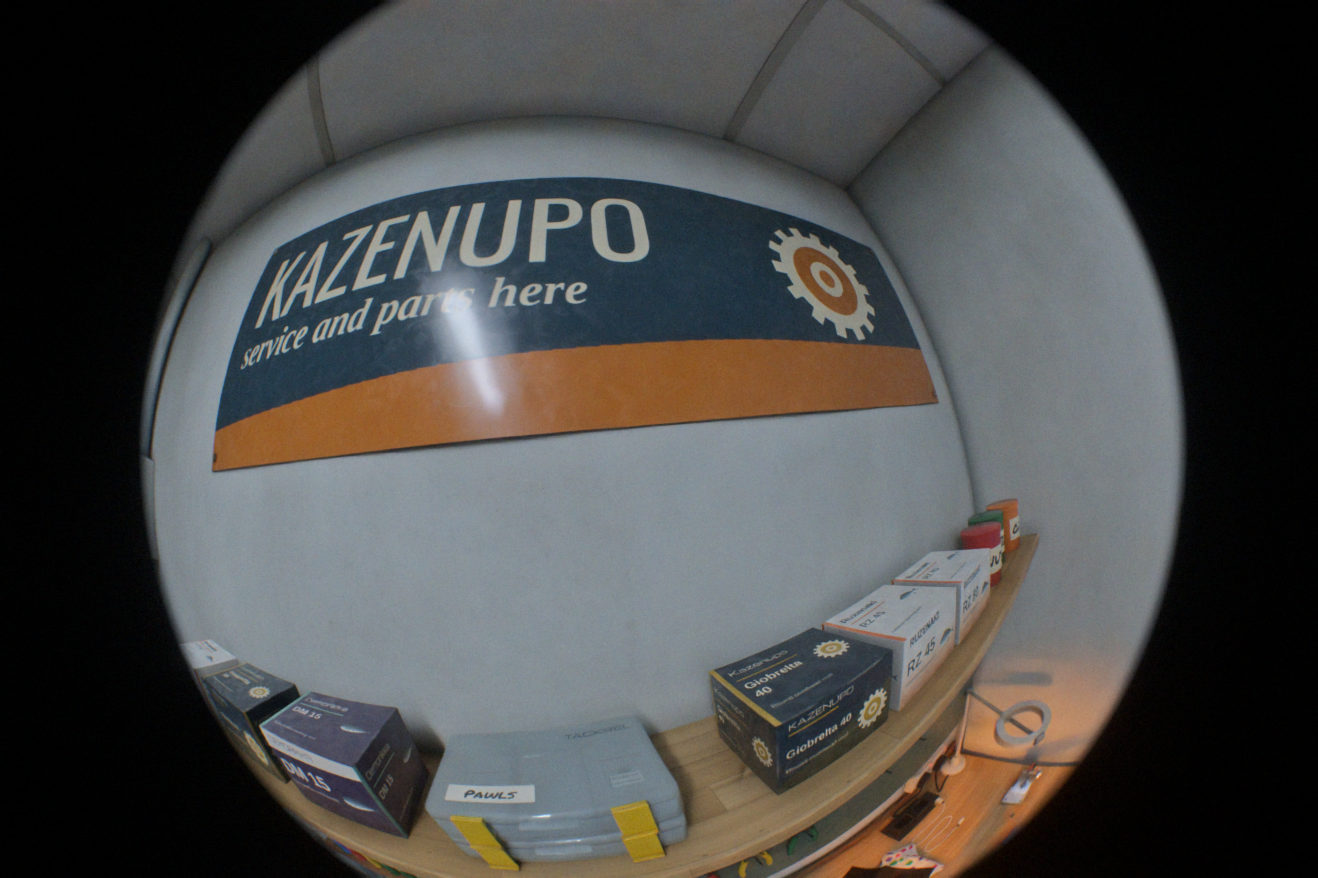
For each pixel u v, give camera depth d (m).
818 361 0.504
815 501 0.442
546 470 0.347
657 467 0.385
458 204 0.380
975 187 0.386
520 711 0.268
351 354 0.288
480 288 0.363
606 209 0.455
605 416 0.376
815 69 0.377
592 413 0.372
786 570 0.404
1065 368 0.314
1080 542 0.267
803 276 0.560
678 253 0.469
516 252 0.392
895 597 0.338
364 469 0.276
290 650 0.161
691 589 0.362
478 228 0.382
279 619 0.167
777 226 0.586
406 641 0.247
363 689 0.201
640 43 0.337
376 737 0.123
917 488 0.534
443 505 0.302
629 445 0.381
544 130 0.490
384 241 0.326
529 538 0.324
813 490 0.445
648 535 0.363
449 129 0.422
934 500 0.550
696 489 0.393
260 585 0.163
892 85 0.338
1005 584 0.324
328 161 0.274
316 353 0.267
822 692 0.204
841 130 0.587
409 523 0.284
